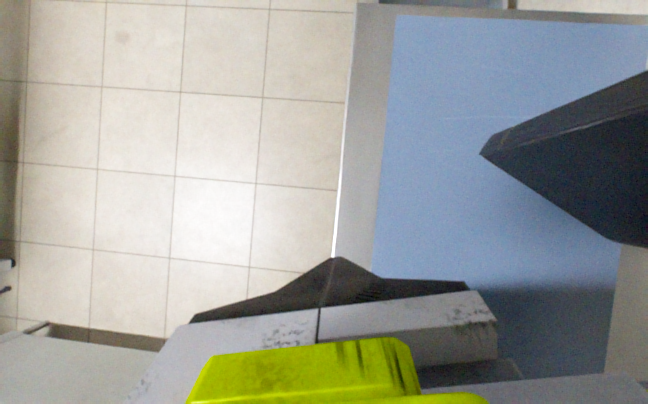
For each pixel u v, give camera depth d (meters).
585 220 0.328
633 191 0.223
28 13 1.346
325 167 1.265
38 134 1.366
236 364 0.052
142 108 1.320
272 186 1.287
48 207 1.376
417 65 0.350
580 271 0.344
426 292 0.085
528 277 0.349
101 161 1.346
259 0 1.259
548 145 0.238
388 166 0.357
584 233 0.342
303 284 0.108
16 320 1.413
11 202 1.391
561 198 0.315
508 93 0.343
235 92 1.284
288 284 0.110
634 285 0.343
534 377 0.353
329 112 1.254
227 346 0.075
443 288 0.085
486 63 0.344
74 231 1.371
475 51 0.344
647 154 0.180
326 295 0.092
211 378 0.050
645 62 0.330
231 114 1.289
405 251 0.360
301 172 1.274
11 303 1.412
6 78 1.368
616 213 0.270
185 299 1.340
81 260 1.374
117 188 1.345
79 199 1.362
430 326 0.069
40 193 1.377
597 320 0.345
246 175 1.294
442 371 0.070
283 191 1.284
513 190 0.347
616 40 0.332
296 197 1.280
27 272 1.398
